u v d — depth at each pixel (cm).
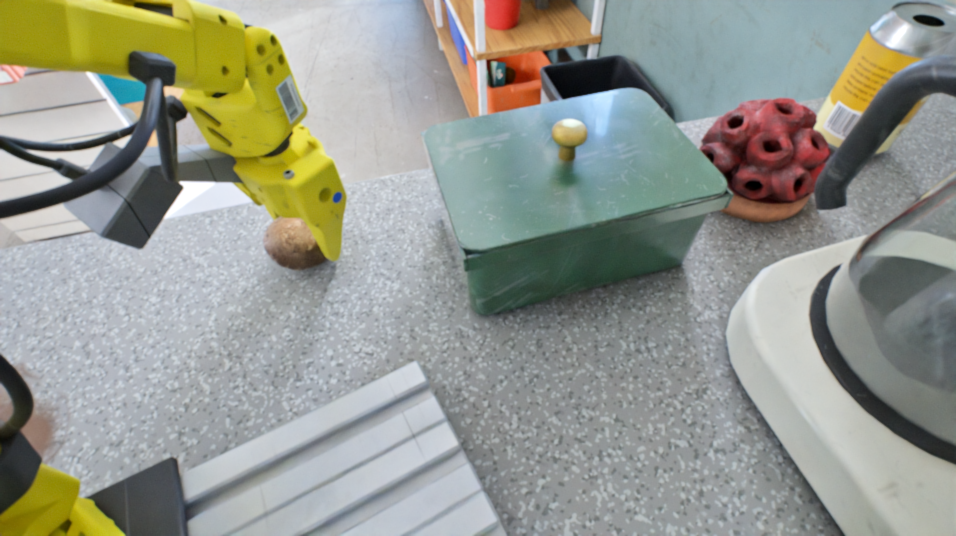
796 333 26.6
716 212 38.5
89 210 23.6
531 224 27.4
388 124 202.2
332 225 31.1
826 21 77.3
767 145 35.1
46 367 31.4
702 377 29.6
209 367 31.1
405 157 187.8
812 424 23.7
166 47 17.8
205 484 22.7
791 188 34.2
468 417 28.5
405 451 23.4
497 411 28.7
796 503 25.0
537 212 28.0
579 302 33.4
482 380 30.0
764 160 34.2
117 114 136.8
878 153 41.0
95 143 24.8
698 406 28.5
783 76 88.2
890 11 35.5
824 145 34.6
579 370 30.2
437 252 36.7
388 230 38.4
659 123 33.2
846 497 22.6
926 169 41.1
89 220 23.4
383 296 34.3
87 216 23.5
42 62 14.0
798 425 24.6
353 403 25.0
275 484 22.6
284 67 23.9
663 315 32.6
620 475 26.2
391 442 23.7
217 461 23.3
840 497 23.0
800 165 34.5
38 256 37.8
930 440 22.4
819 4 77.9
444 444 23.6
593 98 35.4
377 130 199.8
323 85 223.9
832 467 23.0
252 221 39.5
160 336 32.7
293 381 30.3
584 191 29.0
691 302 33.2
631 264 32.6
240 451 23.6
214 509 21.9
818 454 23.7
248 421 28.7
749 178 35.4
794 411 24.6
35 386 30.6
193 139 200.3
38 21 13.6
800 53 83.5
